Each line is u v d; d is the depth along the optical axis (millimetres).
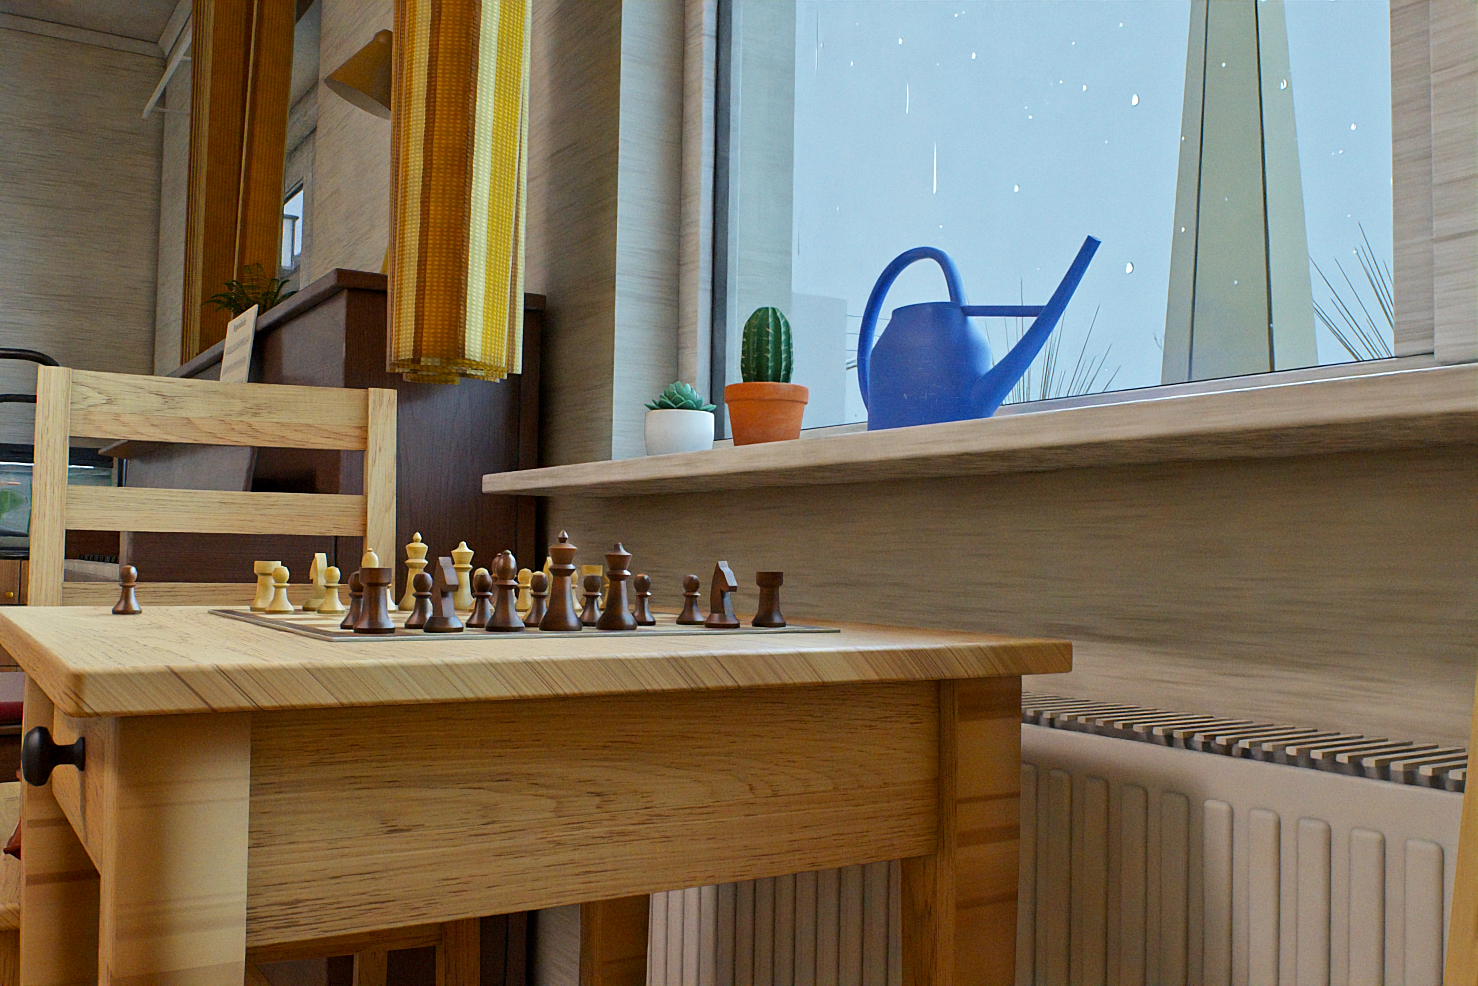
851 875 1122
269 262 3186
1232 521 971
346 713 604
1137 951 863
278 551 1773
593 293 1895
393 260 1695
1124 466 1059
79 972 938
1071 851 920
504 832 644
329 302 1899
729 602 841
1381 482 873
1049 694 1119
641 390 1853
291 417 1605
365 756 608
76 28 5145
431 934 1215
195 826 552
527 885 650
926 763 790
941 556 1242
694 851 702
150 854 542
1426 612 843
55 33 5133
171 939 546
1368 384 693
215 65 3190
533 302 1976
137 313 5282
